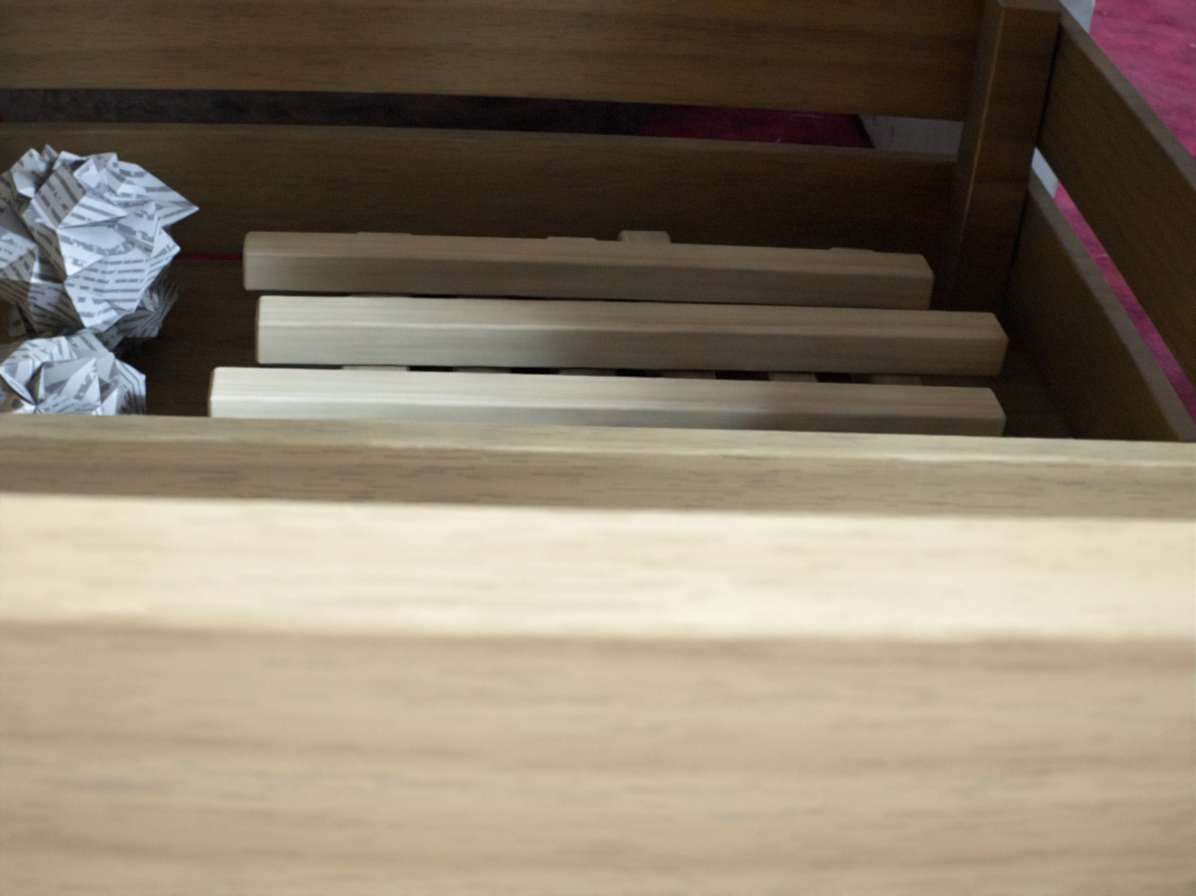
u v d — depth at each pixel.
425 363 0.482
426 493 0.327
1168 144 0.471
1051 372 0.556
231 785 0.173
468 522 0.168
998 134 0.565
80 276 0.458
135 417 0.321
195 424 0.321
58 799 0.174
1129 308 0.699
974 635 0.164
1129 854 0.192
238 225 0.588
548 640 0.161
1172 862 0.194
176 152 0.572
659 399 0.457
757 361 0.494
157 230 0.477
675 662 0.164
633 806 0.179
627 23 0.558
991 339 0.500
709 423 0.458
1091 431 0.521
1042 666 0.168
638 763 0.174
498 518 0.169
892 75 0.574
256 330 0.471
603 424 0.455
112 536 0.163
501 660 0.162
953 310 0.601
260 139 0.572
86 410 0.448
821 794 0.180
